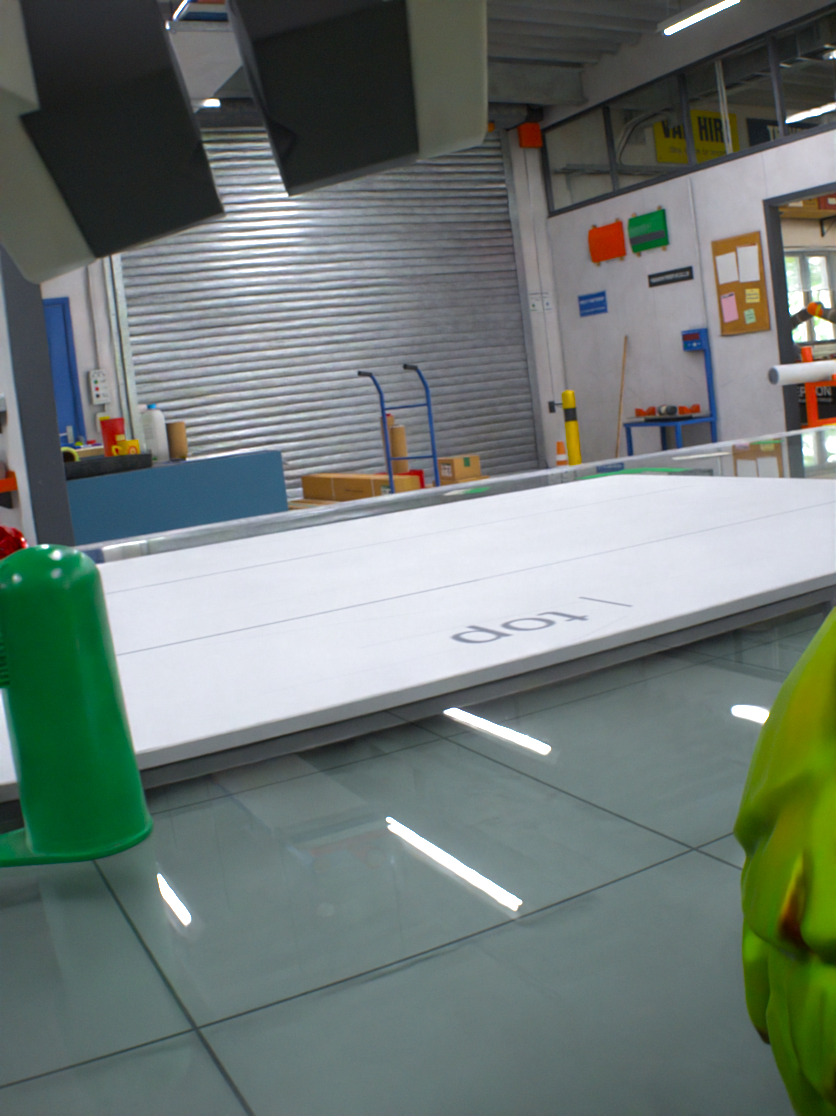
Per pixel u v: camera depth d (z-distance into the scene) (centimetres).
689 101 895.6
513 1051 14.6
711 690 30.6
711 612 34.5
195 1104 14.1
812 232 1157.5
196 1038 15.8
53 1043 15.9
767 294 769.8
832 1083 8.2
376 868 21.5
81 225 6.8
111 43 6.0
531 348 988.0
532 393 991.5
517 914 18.8
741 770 24.2
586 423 998.2
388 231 918.4
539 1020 15.3
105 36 6.0
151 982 17.7
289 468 892.3
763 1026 9.9
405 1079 14.3
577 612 36.1
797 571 38.1
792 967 9.0
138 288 825.0
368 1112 13.6
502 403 980.0
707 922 17.5
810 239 1156.5
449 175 940.7
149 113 6.2
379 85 6.5
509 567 46.6
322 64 6.2
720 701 29.5
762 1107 12.6
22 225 6.6
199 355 851.3
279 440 886.6
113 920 20.2
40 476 319.0
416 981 16.9
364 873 21.4
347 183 897.8
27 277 7.1
